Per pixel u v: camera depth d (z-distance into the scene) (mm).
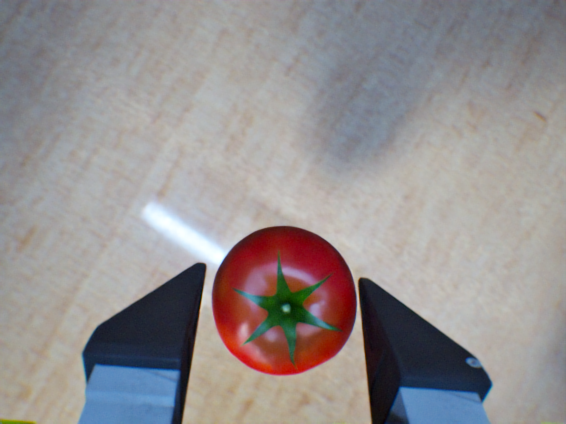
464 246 267
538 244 268
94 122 269
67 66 272
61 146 267
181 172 267
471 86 276
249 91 273
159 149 268
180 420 137
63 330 257
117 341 125
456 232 268
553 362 262
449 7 280
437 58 277
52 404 254
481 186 270
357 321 262
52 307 258
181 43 274
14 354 256
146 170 267
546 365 262
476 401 127
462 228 268
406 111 274
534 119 275
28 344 256
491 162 272
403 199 269
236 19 277
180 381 127
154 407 118
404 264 265
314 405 257
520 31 280
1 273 260
